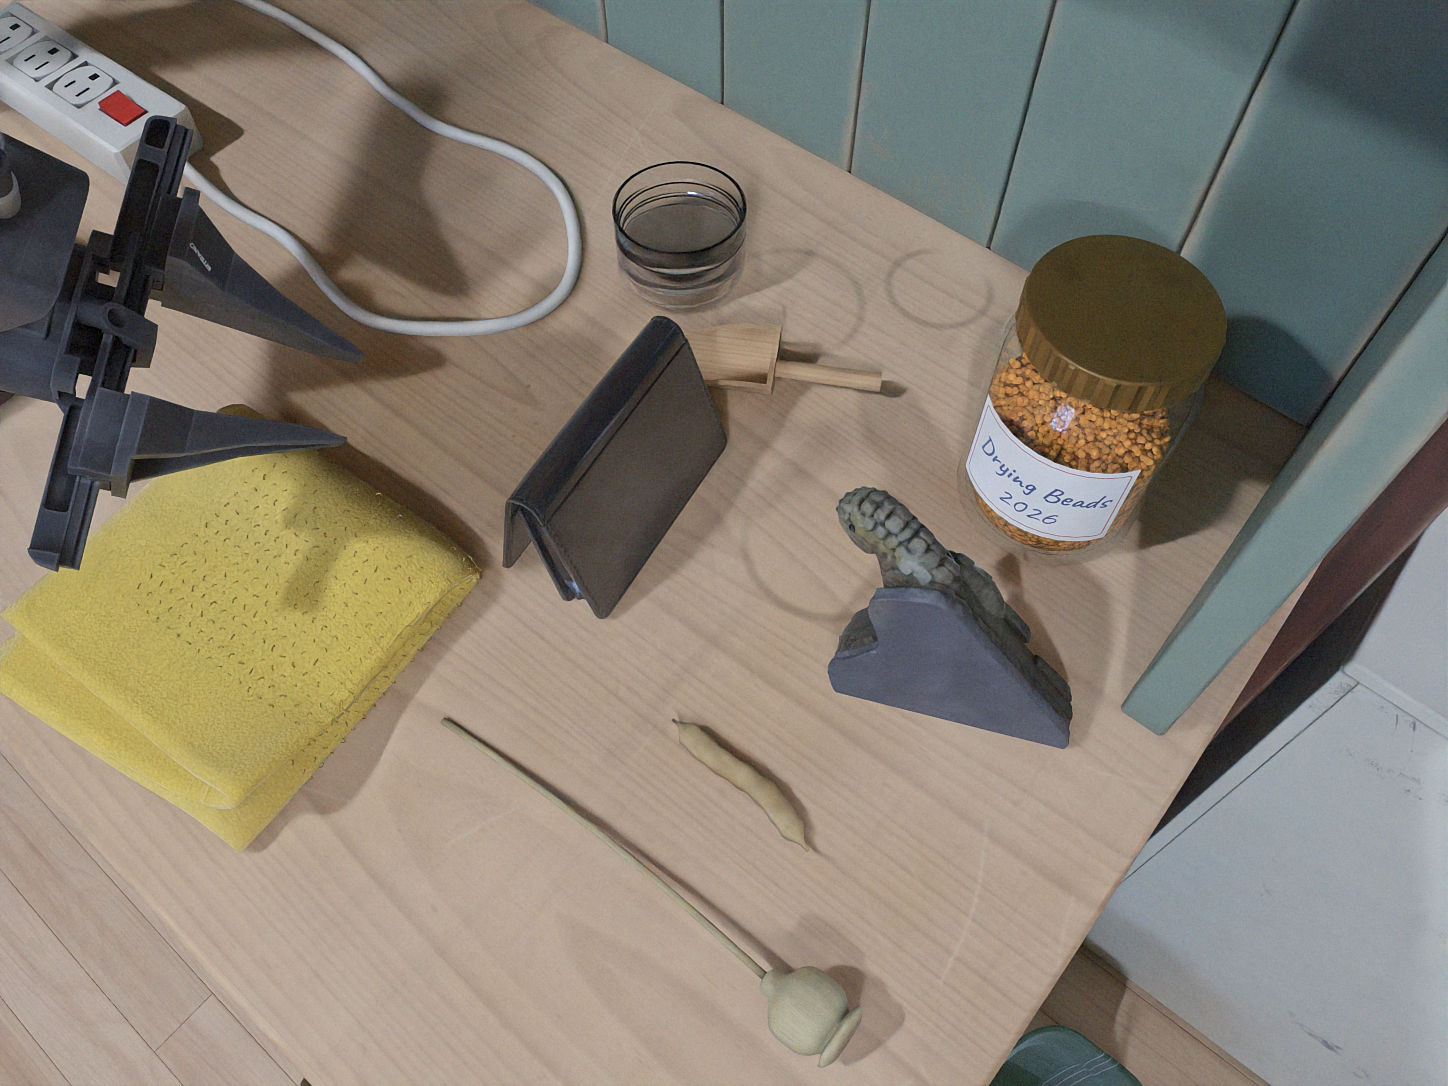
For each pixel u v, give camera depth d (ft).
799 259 1.939
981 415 1.600
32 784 4.485
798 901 1.380
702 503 1.680
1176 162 1.582
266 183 2.039
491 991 1.323
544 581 1.611
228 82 2.192
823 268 1.928
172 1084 3.916
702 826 1.428
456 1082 1.271
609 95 2.165
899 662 1.396
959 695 1.428
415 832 1.422
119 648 1.473
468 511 1.671
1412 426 0.909
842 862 1.405
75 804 1.437
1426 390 0.878
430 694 1.520
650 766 1.469
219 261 1.319
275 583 1.531
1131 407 1.319
